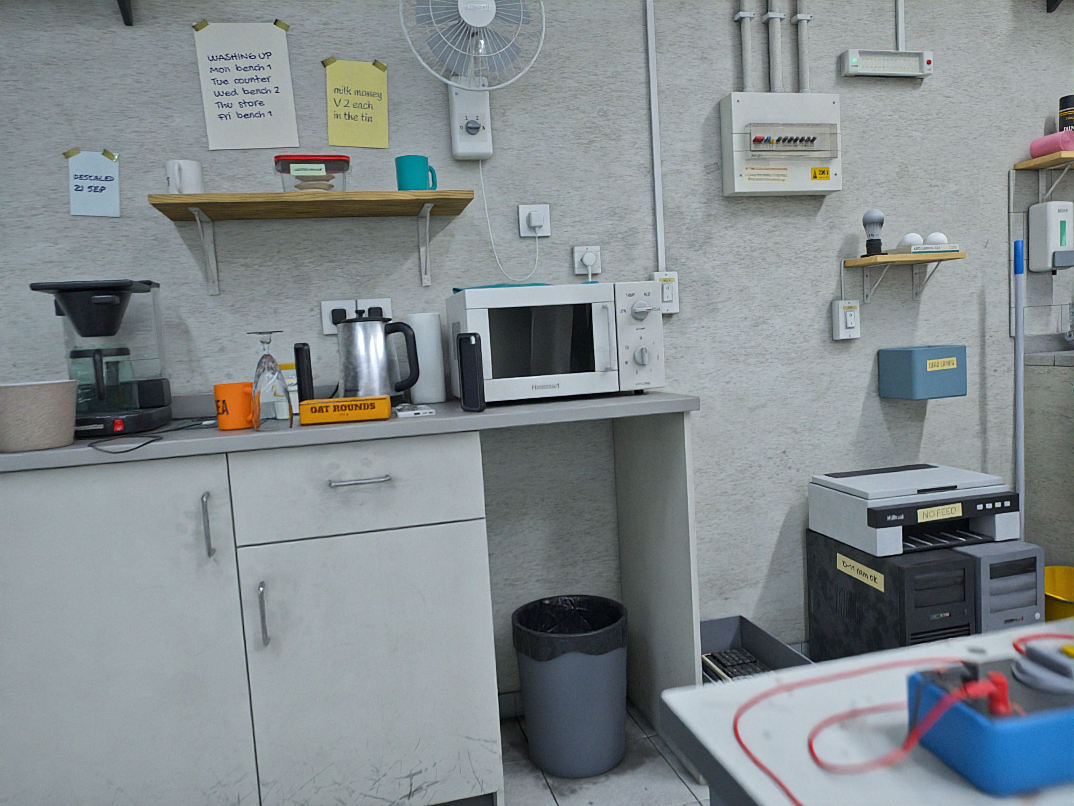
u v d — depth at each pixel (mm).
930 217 2407
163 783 1491
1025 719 427
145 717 1475
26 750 1429
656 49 2154
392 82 1989
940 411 2466
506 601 2159
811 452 2362
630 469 2081
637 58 2142
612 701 1859
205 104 1883
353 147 1976
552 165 2105
